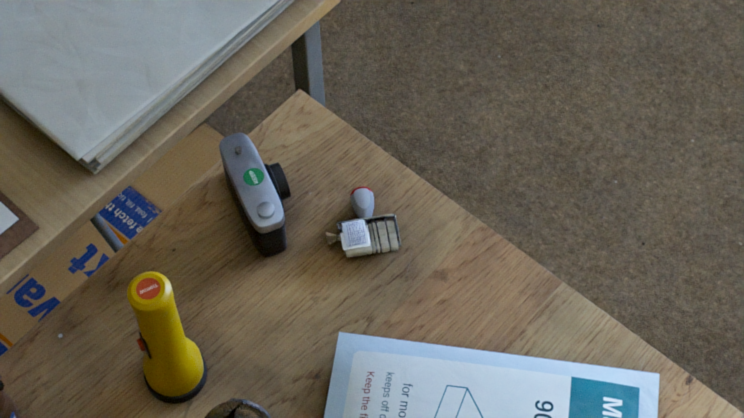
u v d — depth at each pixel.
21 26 1.513
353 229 1.425
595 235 2.275
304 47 1.673
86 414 1.347
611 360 1.370
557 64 2.460
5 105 1.493
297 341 1.385
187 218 1.462
